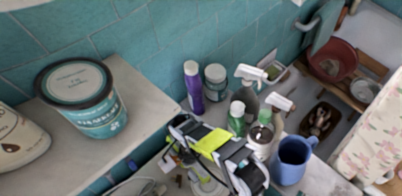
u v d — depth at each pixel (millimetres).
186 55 932
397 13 2210
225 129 1042
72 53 618
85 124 533
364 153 861
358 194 993
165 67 885
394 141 796
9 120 485
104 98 501
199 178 899
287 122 2050
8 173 543
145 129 616
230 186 628
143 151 1078
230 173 596
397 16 2225
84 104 483
